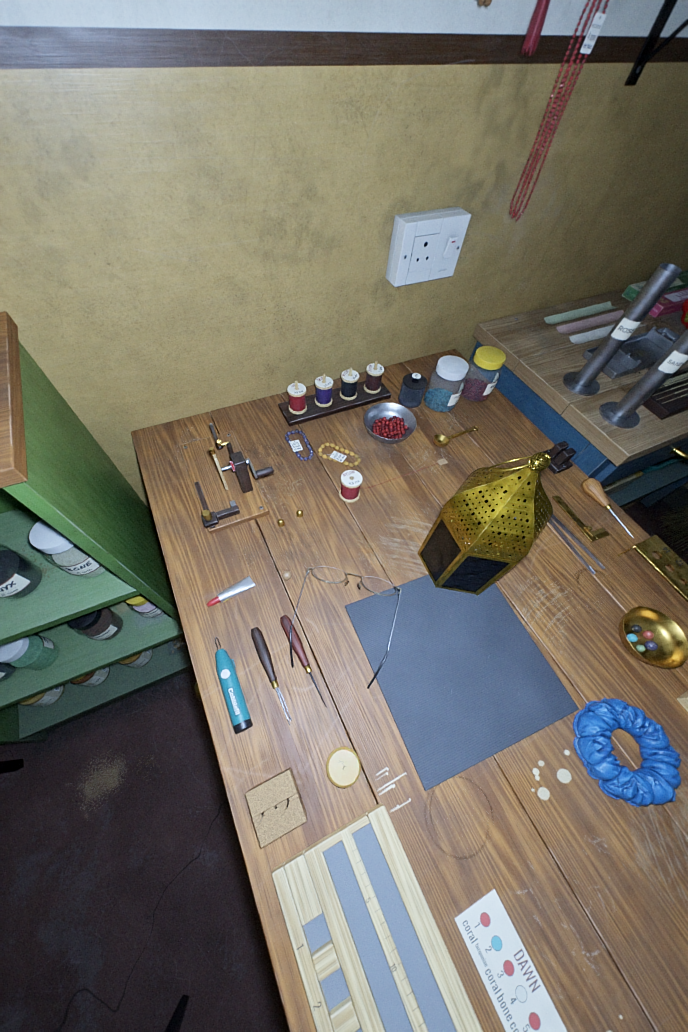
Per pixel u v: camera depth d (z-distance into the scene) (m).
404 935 0.327
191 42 0.335
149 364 0.559
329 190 0.474
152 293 0.484
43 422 0.437
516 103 0.483
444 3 0.382
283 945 0.325
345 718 0.421
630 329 0.578
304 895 0.331
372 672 0.449
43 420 0.439
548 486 0.619
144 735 1.082
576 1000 0.317
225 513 0.524
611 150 0.594
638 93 0.539
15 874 0.914
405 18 0.379
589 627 0.493
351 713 0.424
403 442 0.656
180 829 0.975
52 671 0.778
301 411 0.661
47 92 0.324
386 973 0.315
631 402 0.609
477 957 0.326
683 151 0.654
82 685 0.998
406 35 0.389
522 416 0.709
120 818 0.981
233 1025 0.806
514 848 0.368
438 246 0.567
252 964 0.855
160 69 0.340
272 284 0.540
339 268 0.563
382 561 0.529
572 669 0.463
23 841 0.947
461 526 0.399
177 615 0.736
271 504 0.572
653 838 0.378
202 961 0.853
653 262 0.870
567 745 0.418
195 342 0.562
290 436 0.650
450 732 0.415
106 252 0.430
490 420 0.698
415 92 0.431
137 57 0.329
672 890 0.357
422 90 0.432
